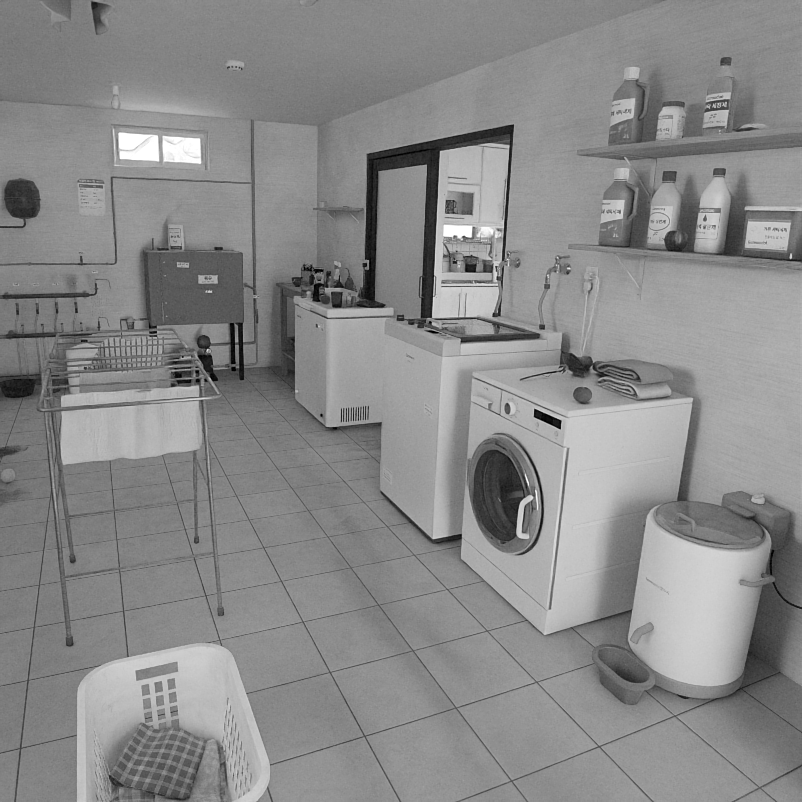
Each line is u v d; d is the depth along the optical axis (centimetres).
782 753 180.1
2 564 264.5
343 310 429.6
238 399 521.4
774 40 199.6
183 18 280.5
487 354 281.1
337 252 579.1
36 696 192.3
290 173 603.0
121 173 543.9
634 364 231.9
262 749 143.6
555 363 298.0
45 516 308.7
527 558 236.2
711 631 192.3
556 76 295.7
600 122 273.0
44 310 545.0
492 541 248.3
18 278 530.8
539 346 291.7
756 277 213.5
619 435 221.3
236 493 344.2
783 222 182.6
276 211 606.4
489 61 340.5
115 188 544.9
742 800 164.4
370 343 443.6
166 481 356.0
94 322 564.1
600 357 285.1
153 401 178.0
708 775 172.5
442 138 396.9
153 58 354.7
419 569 275.4
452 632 233.1
